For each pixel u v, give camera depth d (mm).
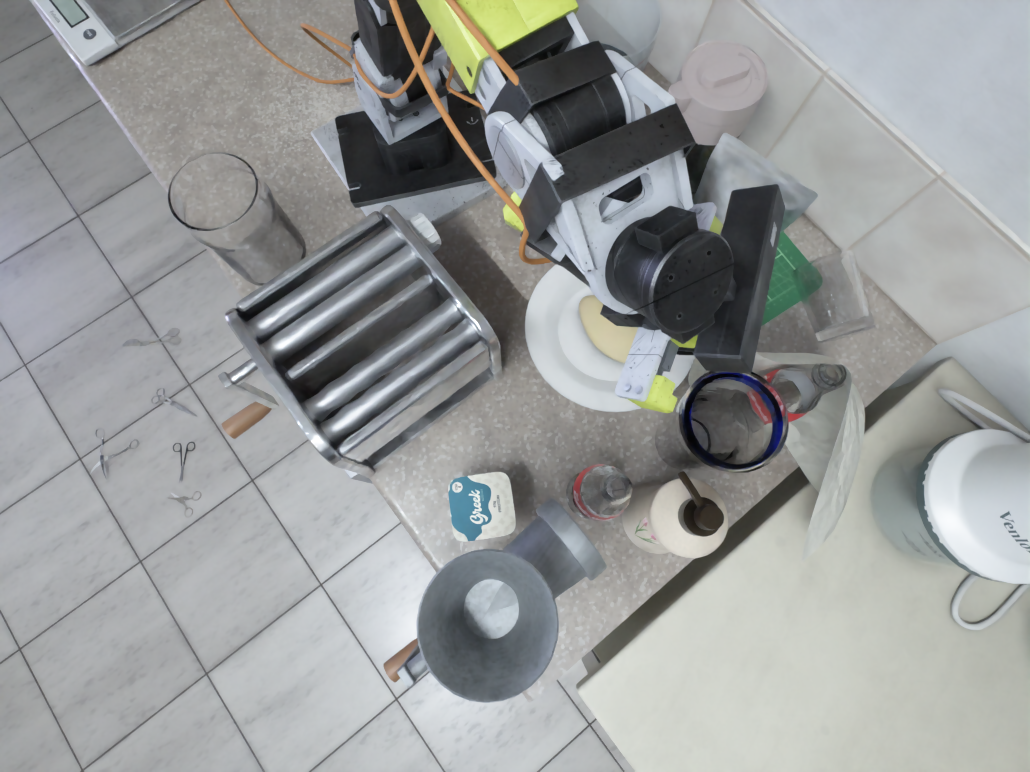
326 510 1452
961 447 493
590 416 605
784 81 577
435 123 600
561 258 331
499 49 284
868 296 643
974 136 471
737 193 358
